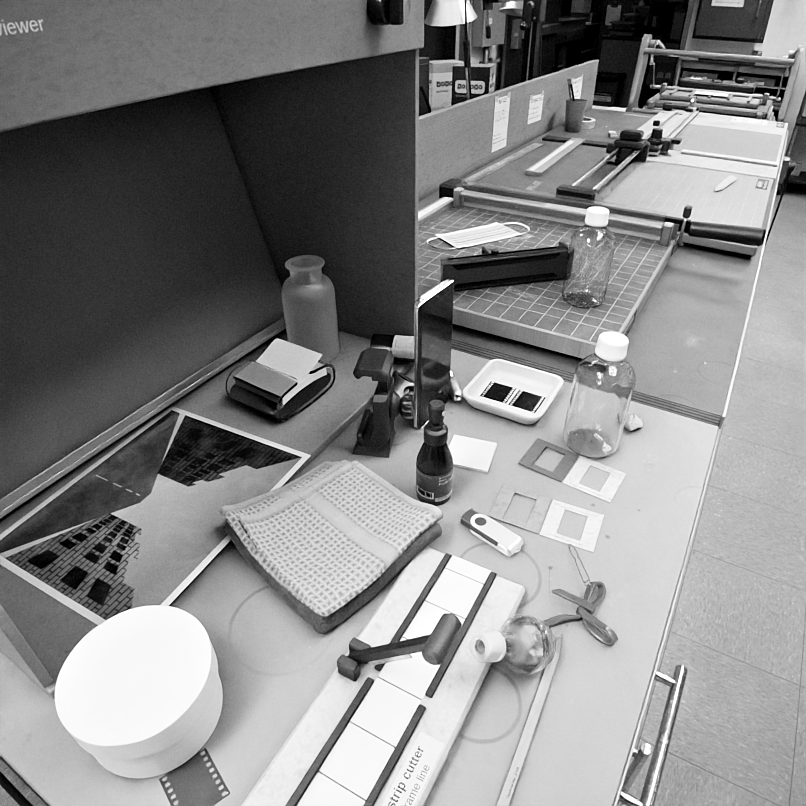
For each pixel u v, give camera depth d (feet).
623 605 1.617
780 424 6.960
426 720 1.329
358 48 1.663
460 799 1.232
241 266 2.644
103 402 2.154
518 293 2.904
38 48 0.956
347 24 1.593
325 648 1.529
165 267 2.335
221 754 1.313
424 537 1.706
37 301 1.947
